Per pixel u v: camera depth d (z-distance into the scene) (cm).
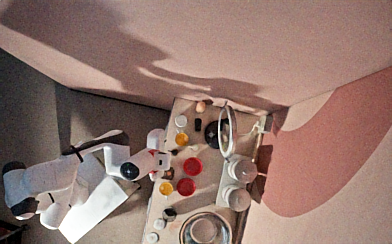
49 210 152.1
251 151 185.5
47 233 256.4
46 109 262.2
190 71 120.4
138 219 260.9
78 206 189.6
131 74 148.9
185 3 64.4
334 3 50.0
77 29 95.6
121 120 264.7
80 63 147.0
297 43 71.5
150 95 201.2
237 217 183.1
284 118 147.3
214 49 89.7
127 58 120.4
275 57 84.5
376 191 65.2
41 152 260.1
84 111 263.6
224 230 175.8
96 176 192.3
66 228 189.5
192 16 70.3
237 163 155.4
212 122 183.6
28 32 108.2
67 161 126.7
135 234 260.1
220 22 70.3
